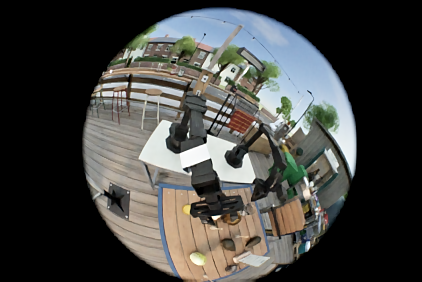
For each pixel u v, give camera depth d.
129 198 0.565
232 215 0.203
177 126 0.541
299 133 3.702
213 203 0.186
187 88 1.597
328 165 2.665
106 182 0.401
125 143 0.938
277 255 0.515
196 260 0.139
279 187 0.258
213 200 0.189
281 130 3.027
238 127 2.252
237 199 0.221
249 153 2.542
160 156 0.523
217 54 1.069
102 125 0.638
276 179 0.295
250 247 0.302
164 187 0.399
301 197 2.450
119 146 0.832
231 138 2.606
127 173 0.738
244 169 0.844
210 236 0.315
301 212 0.492
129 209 0.477
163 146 0.584
